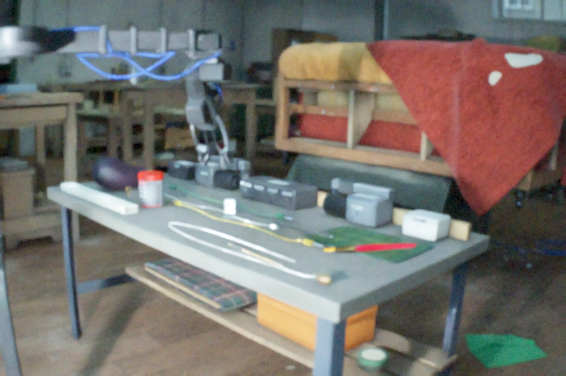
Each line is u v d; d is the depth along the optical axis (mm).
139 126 7441
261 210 1635
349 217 1521
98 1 6948
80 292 1959
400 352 1505
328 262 1185
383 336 1603
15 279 2459
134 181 1837
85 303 2271
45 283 2452
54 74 6696
